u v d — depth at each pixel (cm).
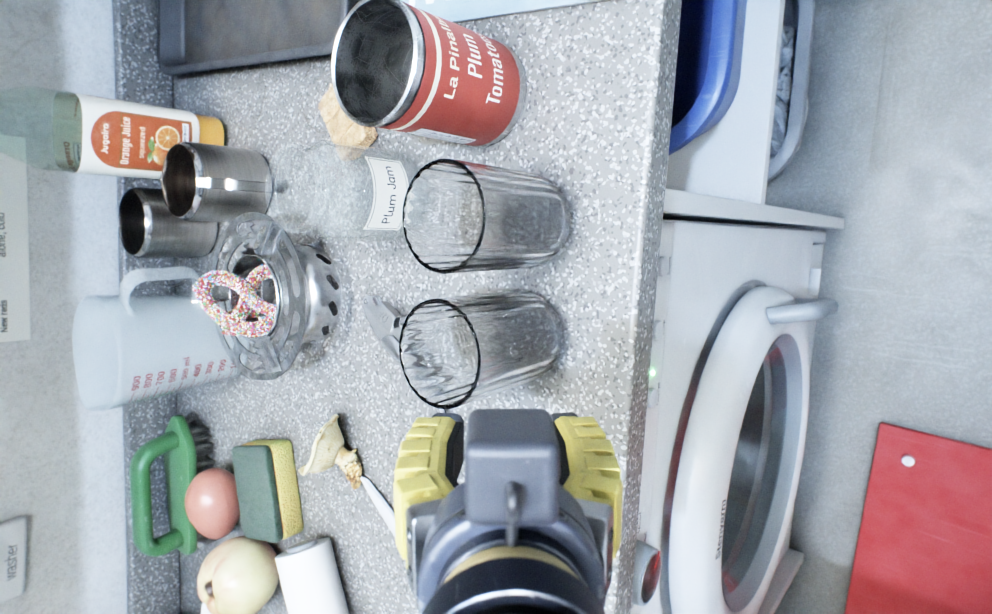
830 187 112.4
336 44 39.2
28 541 69.5
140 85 71.1
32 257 66.4
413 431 24.3
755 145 70.7
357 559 58.9
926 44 102.6
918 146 104.0
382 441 55.6
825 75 111.6
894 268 107.2
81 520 73.2
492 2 44.5
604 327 41.3
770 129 70.5
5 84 63.3
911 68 103.9
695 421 63.0
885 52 105.9
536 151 43.6
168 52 70.8
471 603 13.3
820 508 117.0
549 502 15.1
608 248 40.7
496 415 16.7
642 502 56.4
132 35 69.8
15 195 64.5
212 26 67.6
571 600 13.5
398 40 41.9
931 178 103.2
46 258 67.4
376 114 40.9
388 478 55.5
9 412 66.5
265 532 62.5
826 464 115.9
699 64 73.4
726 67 56.7
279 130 61.8
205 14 68.4
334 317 57.7
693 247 60.8
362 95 41.0
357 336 56.8
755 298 71.9
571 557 16.1
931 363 104.9
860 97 108.5
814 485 117.4
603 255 41.0
